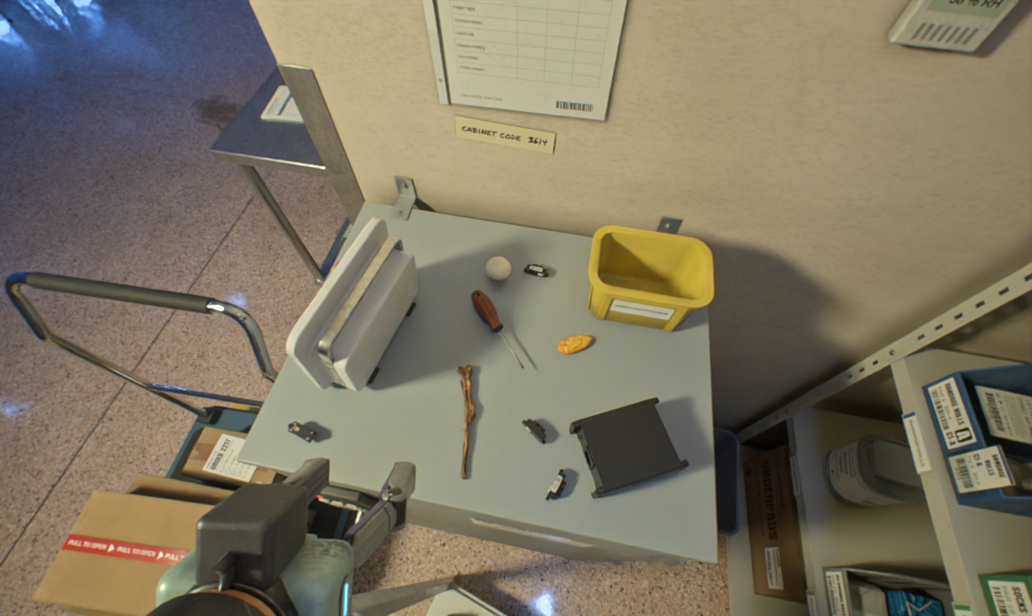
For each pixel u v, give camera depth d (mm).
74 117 2540
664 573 1423
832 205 639
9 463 1564
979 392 731
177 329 1848
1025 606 572
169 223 2144
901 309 804
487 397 604
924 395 776
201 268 2010
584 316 672
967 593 631
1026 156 526
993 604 610
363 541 177
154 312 1888
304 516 148
